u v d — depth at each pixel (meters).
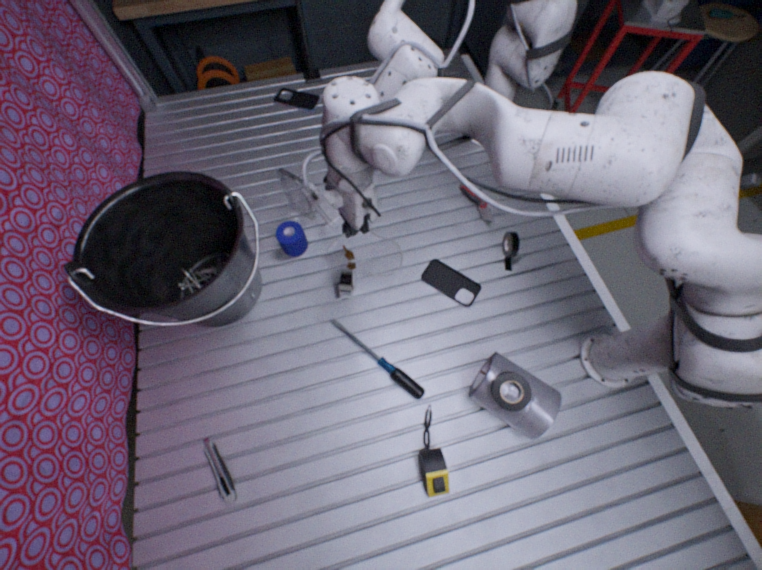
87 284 0.571
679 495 0.674
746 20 1.785
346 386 0.757
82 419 0.622
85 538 0.566
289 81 1.184
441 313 0.831
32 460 0.512
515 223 0.942
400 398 0.747
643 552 0.635
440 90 0.425
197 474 0.684
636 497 0.676
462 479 0.683
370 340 0.801
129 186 0.659
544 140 0.329
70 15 0.860
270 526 0.658
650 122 0.303
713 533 0.657
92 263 0.611
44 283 0.601
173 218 0.749
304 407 0.738
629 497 0.682
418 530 0.647
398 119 0.379
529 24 0.713
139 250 0.721
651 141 0.297
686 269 0.339
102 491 0.611
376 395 0.749
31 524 0.480
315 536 0.642
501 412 0.660
